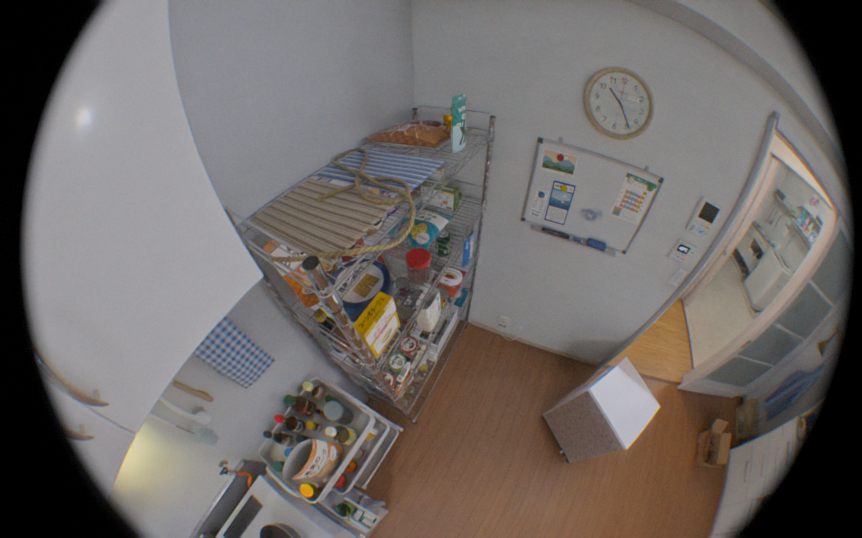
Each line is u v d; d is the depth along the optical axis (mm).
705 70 335
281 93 459
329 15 447
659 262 885
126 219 82
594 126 728
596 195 880
